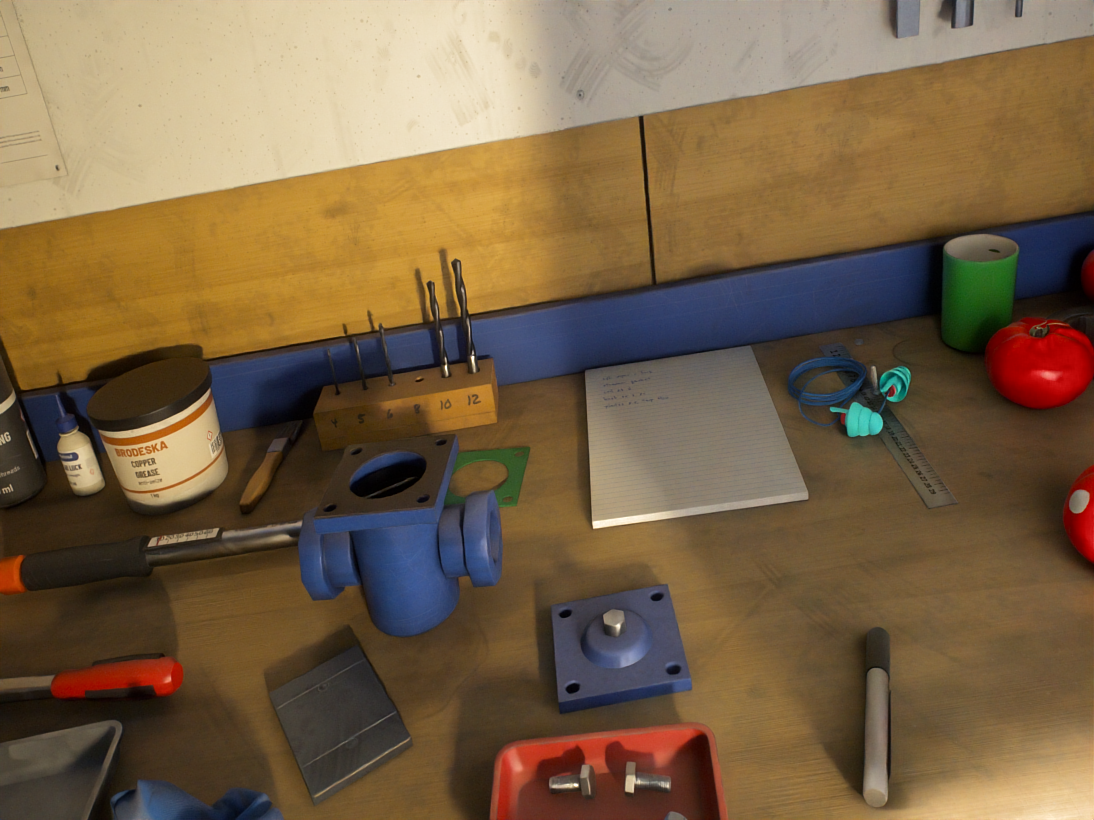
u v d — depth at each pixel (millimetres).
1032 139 1089
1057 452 873
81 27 981
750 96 1029
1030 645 684
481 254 1125
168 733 750
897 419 959
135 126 1022
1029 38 1012
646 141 1078
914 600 741
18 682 798
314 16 983
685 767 641
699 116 1068
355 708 728
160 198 1053
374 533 756
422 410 1080
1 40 981
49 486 1134
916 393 998
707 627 753
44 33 982
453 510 789
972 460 883
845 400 1009
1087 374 894
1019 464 866
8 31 978
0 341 1151
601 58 1008
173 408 994
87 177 1042
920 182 1105
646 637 731
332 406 1085
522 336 1138
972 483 854
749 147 1084
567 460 996
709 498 883
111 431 987
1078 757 601
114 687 768
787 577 788
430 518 733
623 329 1138
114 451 1008
